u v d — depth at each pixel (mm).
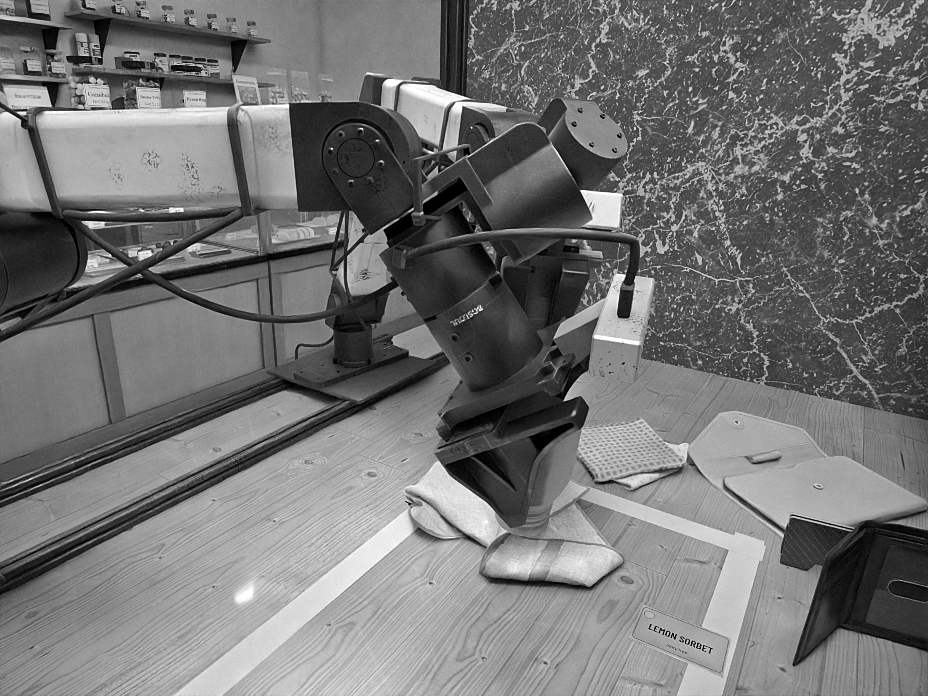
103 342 2167
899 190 878
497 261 487
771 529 655
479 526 627
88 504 663
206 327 2531
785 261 984
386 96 697
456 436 384
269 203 341
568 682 465
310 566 581
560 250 454
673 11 978
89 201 351
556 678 468
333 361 985
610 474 733
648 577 580
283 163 331
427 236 346
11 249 362
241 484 711
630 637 507
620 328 321
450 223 352
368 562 589
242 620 514
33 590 538
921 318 903
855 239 923
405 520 655
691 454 773
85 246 427
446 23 1158
